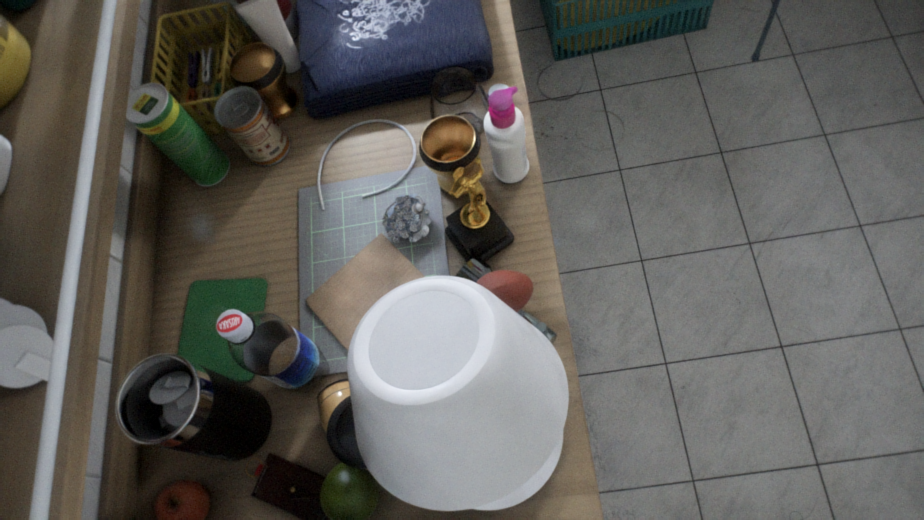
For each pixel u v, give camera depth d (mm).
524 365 499
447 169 855
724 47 2028
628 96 2017
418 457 488
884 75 1905
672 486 1583
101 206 546
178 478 857
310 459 839
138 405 735
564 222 1891
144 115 870
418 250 923
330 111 1027
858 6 2008
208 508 818
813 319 1677
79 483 469
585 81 2062
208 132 1059
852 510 1501
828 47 1970
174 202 1026
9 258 537
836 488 1524
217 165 1003
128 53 623
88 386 495
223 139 1058
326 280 928
